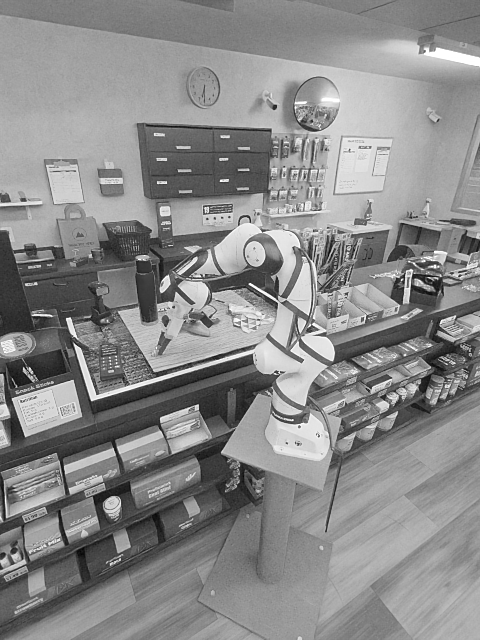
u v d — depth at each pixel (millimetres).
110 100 2680
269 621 1470
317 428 1175
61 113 2563
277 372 1051
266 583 1595
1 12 2168
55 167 2652
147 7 2015
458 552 1751
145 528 1385
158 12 2091
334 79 3546
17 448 1063
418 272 2035
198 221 3440
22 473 1110
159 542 1444
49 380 1074
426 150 4635
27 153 2560
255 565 1661
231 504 1786
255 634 1440
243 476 1731
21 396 1045
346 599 1559
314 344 1061
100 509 1310
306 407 1147
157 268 2951
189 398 1326
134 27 2392
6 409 1023
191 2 1022
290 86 3346
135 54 2640
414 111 4253
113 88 2658
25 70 2372
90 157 2767
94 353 1512
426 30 1208
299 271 953
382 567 1680
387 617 1503
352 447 1972
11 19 2242
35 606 1221
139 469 1189
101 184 2767
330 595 1571
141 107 2801
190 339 1564
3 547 1180
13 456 1065
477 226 4311
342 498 2000
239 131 3078
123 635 1427
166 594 1558
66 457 1161
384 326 1832
